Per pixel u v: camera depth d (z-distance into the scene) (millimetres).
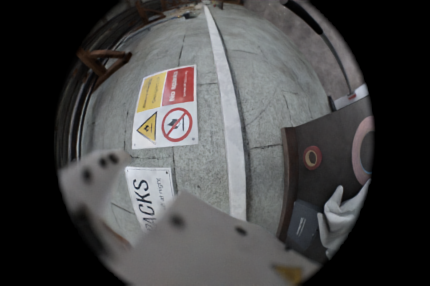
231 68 306
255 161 264
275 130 280
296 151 225
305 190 175
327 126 109
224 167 259
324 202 87
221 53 281
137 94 276
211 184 251
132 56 315
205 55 312
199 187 249
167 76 285
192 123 265
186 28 361
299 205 166
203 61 305
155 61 303
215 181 253
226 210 242
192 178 251
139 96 270
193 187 248
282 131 243
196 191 247
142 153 250
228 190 251
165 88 277
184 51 314
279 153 271
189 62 302
